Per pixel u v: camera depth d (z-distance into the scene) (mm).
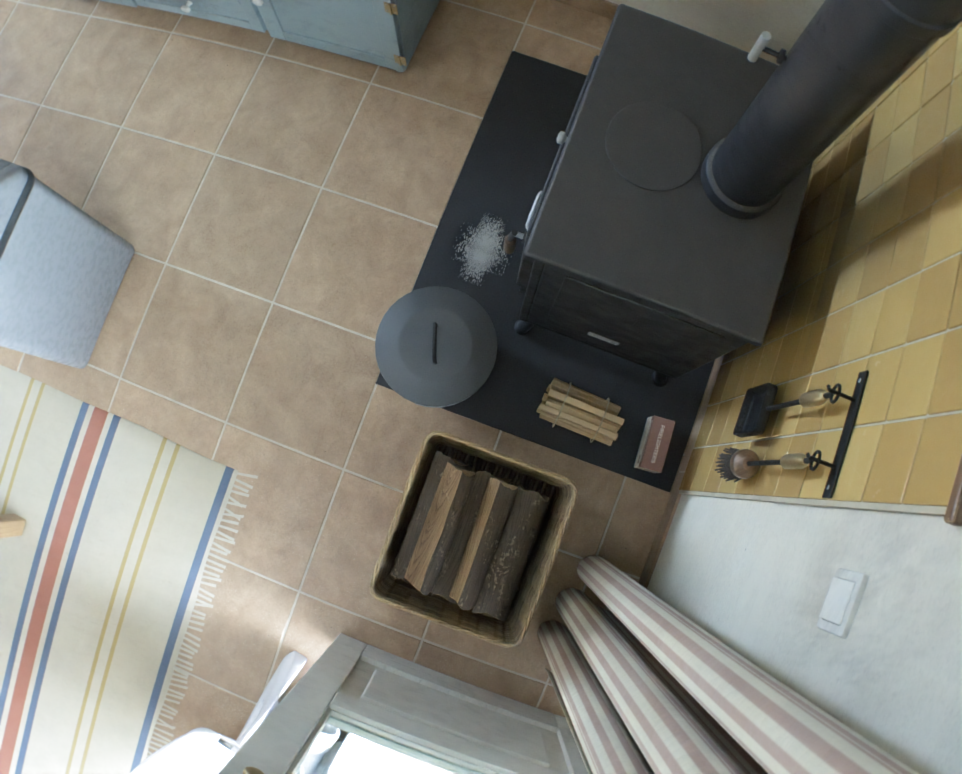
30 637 1973
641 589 1367
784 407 1283
